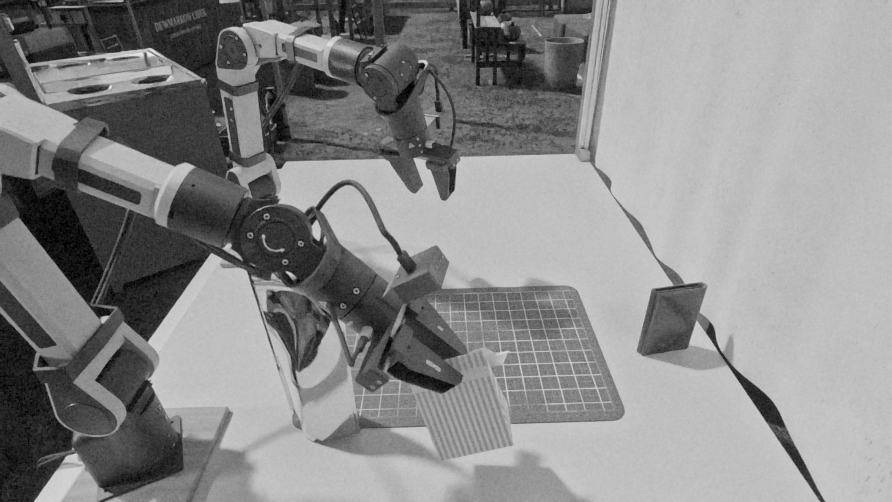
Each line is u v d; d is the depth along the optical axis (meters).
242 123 0.863
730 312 0.736
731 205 0.738
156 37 5.674
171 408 0.674
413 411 0.673
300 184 1.310
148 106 2.183
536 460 0.609
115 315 0.544
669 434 0.637
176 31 6.094
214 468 0.608
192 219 0.410
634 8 1.102
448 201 1.209
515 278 0.933
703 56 0.796
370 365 0.425
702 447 0.620
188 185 0.407
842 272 0.550
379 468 0.604
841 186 0.542
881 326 0.486
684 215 0.893
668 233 0.938
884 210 0.490
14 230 0.453
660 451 0.617
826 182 0.557
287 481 0.592
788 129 0.606
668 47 0.937
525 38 8.106
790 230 0.610
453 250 1.020
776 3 0.627
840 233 0.551
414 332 0.508
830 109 0.541
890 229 0.478
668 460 0.606
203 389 0.716
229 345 0.793
